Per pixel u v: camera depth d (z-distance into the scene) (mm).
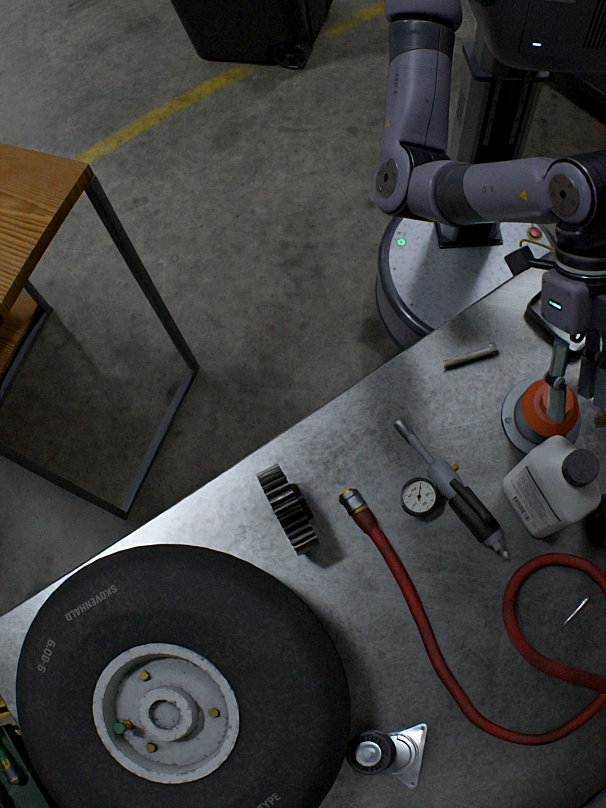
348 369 1981
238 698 732
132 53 2533
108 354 2055
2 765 927
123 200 2254
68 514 1890
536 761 782
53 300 2139
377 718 826
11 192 1091
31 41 2649
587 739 785
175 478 1907
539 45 875
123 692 766
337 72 2395
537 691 818
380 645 862
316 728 708
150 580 780
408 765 749
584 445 931
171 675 772
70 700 732
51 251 2208
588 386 706
